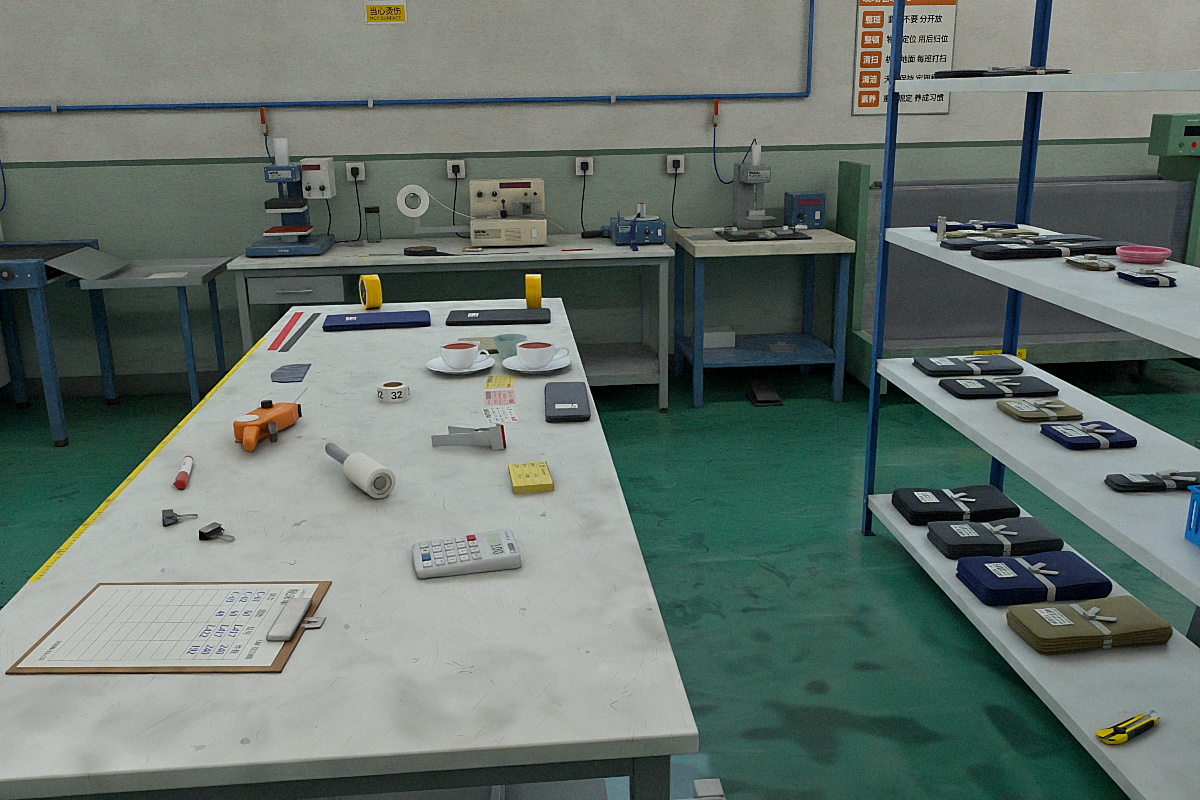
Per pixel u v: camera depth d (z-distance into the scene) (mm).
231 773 1038
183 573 1454
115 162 5160
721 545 3550
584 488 1740
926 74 5375
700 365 5028
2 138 5084
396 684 1171
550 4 5129
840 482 4098
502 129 5276
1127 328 2041
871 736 2491
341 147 5233
